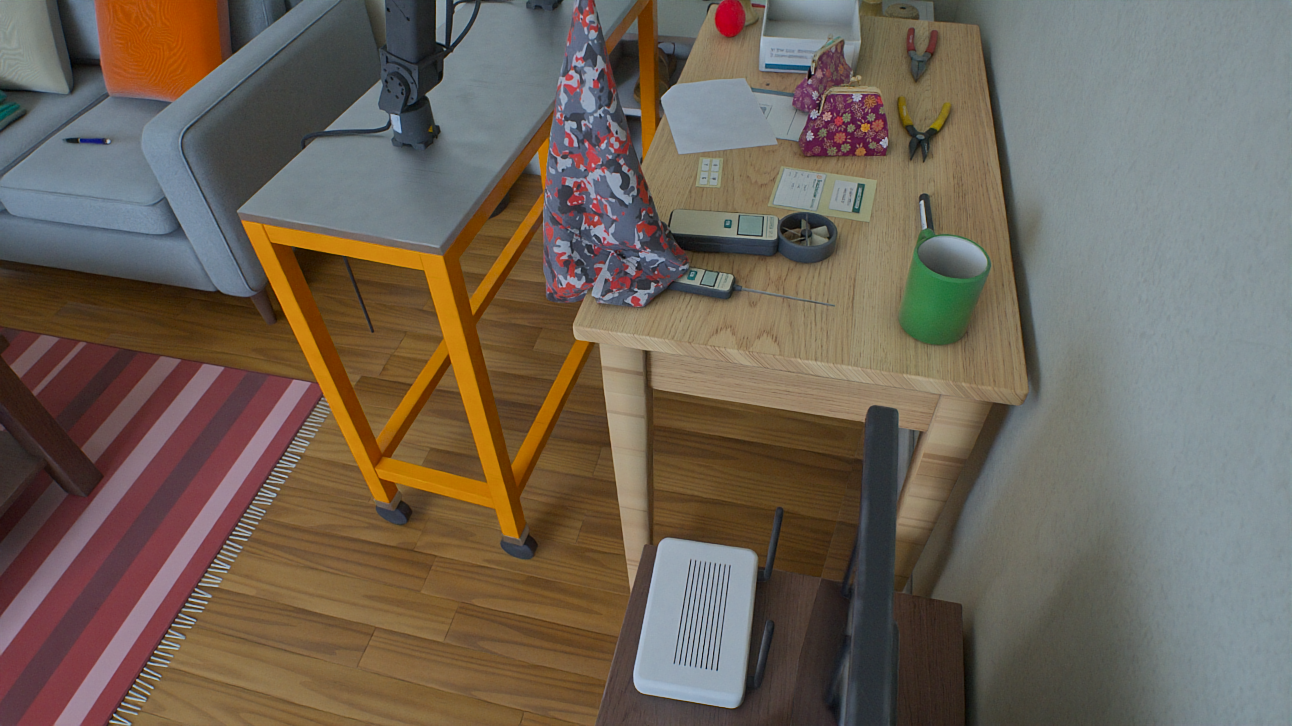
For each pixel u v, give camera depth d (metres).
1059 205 0.865
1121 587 0.576
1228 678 0.424
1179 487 0.514
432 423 1.800
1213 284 0.508
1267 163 0.462
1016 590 0.815
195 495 1.671
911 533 1.084
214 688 1.387
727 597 0.933
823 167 1.116
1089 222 0.762
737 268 0.968
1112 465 0.626
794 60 1.295
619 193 0.850
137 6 1.836
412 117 1.108
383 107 1.095
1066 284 0.805
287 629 1.463
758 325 0.898
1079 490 0.688
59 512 1.648
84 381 1.915
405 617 1.475
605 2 1.488
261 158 1.818
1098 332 0.699
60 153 1.854
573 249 0.920
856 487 0.543
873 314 0.905
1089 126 0.800
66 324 2.074
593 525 1.603
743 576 0.952
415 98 1.069
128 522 1.627
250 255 1.840
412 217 1.028
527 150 1.181
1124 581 0.572
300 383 1.889
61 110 2.020
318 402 1.850
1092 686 0.596
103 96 2.099
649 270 0.933
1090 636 0.615
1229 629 0.431
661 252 0.901
